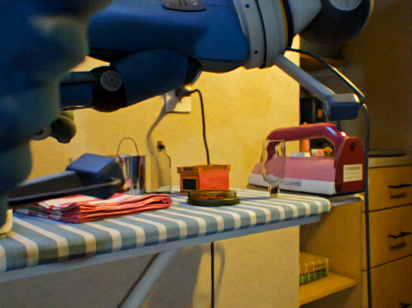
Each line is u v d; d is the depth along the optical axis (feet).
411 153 6.501
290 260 4.314
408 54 6.485
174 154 3.423
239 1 1.323
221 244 3.750
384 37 6.759
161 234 1.736
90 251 1.555
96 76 1.165
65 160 2.886
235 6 1.328
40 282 2.807
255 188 3.309
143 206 2.048
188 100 3.470
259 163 3.355
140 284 2.470
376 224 5.682
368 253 2.700
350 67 7.222
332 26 1.384
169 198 2.174
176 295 3.472
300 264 5.419
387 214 5.845
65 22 0.357
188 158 3.508
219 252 3.739
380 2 6.789
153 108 3.293
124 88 1.186
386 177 5.803
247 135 3.906
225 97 3.733
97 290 3.052
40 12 0.328
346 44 7.264
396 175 5.962
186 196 2.642
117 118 3.111
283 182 3.010
